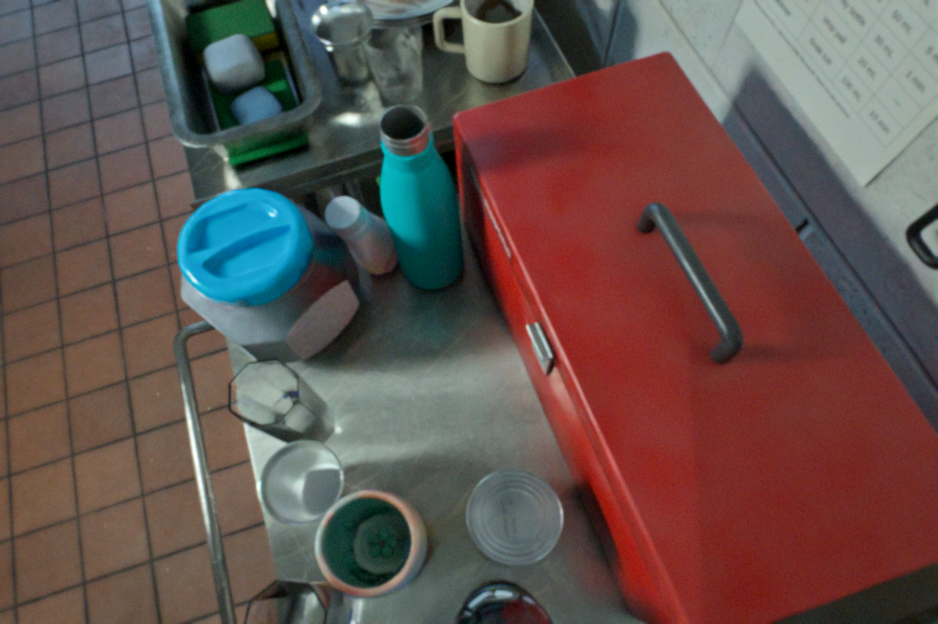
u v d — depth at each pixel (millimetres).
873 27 458
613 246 485
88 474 1540
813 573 383
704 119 529
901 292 519
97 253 1806
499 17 773
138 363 1654
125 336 1690
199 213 555
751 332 449
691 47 688
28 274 1792
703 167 509
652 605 448
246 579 1416
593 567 565
